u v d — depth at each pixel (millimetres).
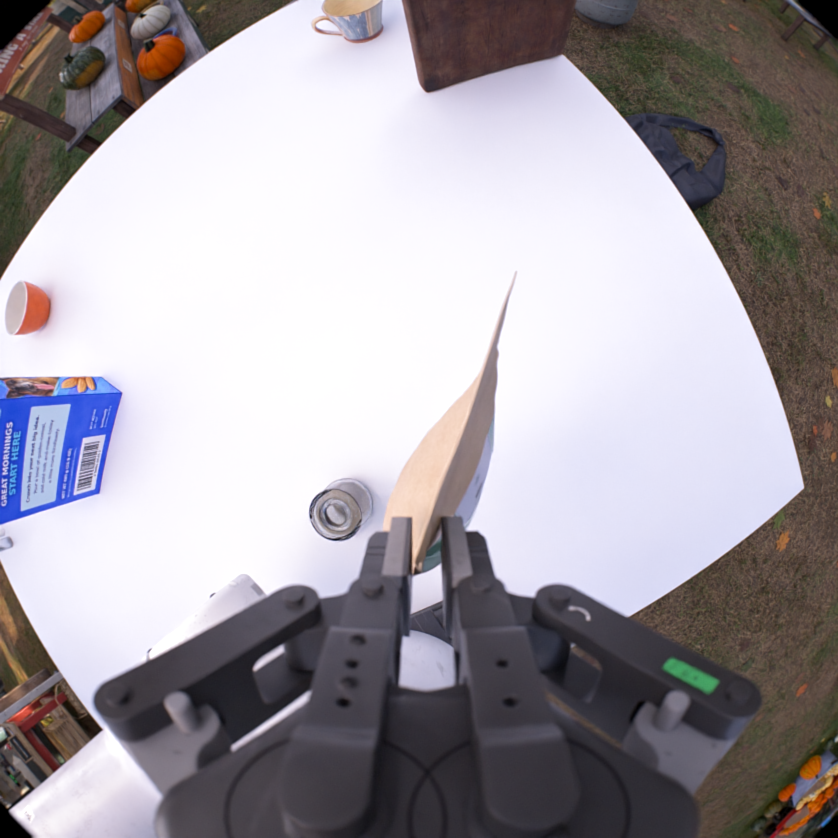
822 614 1245
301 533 574
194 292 559
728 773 1374
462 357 529
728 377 491
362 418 549
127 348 581
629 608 536
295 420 559
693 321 490
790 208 1117
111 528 619
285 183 529
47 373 611
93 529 627
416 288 526
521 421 529
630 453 517
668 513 518
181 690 57
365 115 507
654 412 508
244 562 590
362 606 87
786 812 1215
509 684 58
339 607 93
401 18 479
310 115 515
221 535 590
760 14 867
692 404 501
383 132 508
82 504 625
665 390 504
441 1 302
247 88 518
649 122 1147
